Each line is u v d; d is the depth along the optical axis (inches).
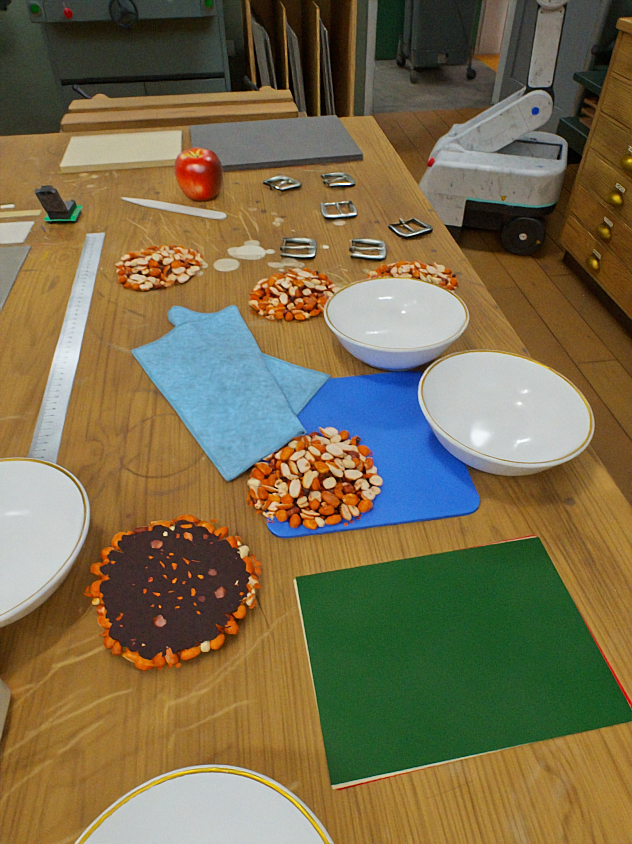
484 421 23.00
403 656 16.68
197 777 12.76
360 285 27.53
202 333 27.27
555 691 15.96
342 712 15.60
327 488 20.23
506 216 114.78
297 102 130.49
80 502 18.34
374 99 170.38
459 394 23.38
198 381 25.36
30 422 23.79
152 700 15.92
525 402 23.22
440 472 21.50
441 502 20.50
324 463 20.59
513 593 18.08
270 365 26.16
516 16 145.12
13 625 17.50
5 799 14.26
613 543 19.45
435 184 98.86
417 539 19.61
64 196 39.67
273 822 12.70
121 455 22.45
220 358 25.87
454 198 99.42
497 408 23.41
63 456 22.43
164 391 24.87
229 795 12.91
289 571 18.76
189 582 17.37
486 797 14.23
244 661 16.67
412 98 170.85
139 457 22.37
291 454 21.34
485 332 28.08
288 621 17.53
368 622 17.43
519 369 23.31
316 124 48.56
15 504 19.66
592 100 110.35
